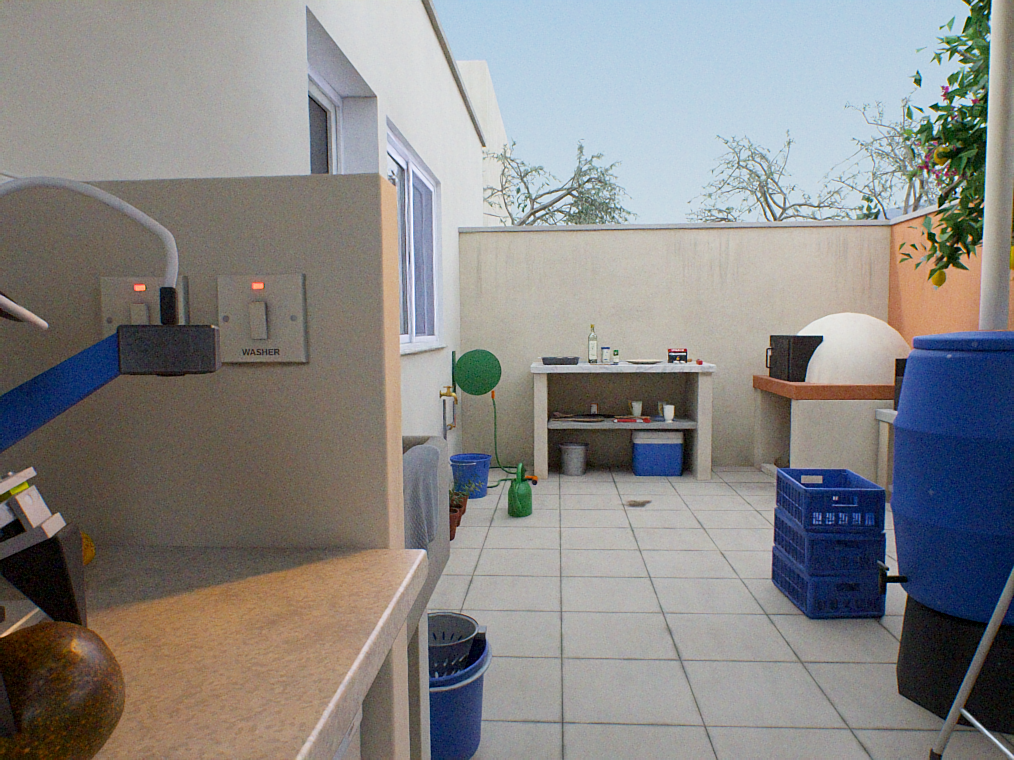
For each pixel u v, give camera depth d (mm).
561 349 5702
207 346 333
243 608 554
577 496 4729
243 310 688
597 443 5748
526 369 5734
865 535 2654
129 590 594
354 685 449
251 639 498
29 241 710
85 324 714
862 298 5516
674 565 3332
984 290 2017
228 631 512
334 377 701
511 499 4226
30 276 713
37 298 715
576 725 1991
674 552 3526
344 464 708
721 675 2269
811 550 2669
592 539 3759
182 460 719
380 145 3164
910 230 5154
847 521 2653
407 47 3741
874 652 2413
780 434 5506
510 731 1964
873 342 4676
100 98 1216
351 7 2717
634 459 5372
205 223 697
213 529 723
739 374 5627
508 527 4003
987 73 2661
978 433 1864
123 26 1280
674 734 1940
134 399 717
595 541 3723
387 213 708
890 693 2140
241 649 482
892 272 5439
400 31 3573
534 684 2225
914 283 5102
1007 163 1957
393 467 731
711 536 3789
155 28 1383
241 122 1766
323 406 705
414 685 1477
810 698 2119
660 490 4879
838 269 5509
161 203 698
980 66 3065
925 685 2052
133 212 336
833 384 4618
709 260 5567
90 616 540
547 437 5344
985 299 2014
